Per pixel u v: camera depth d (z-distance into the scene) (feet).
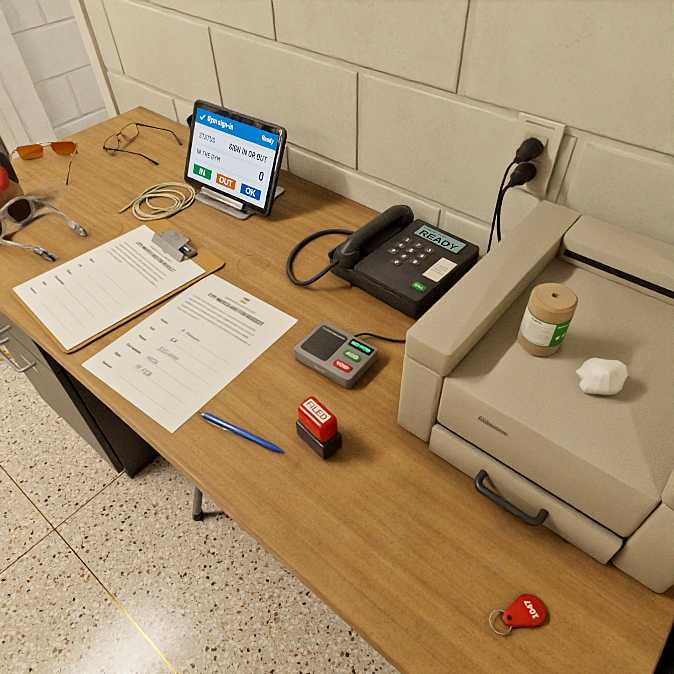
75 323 2.999
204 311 3.064
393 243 3.202
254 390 2.671
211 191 3.773
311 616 4.243
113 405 2.634
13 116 7.842
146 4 4.098
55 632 4.222
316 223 3.619
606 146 2.508
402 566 2.072
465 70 2.745
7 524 4.833
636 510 1.789
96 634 4.203
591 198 2.684
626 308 2.294
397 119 3.176
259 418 2.556
